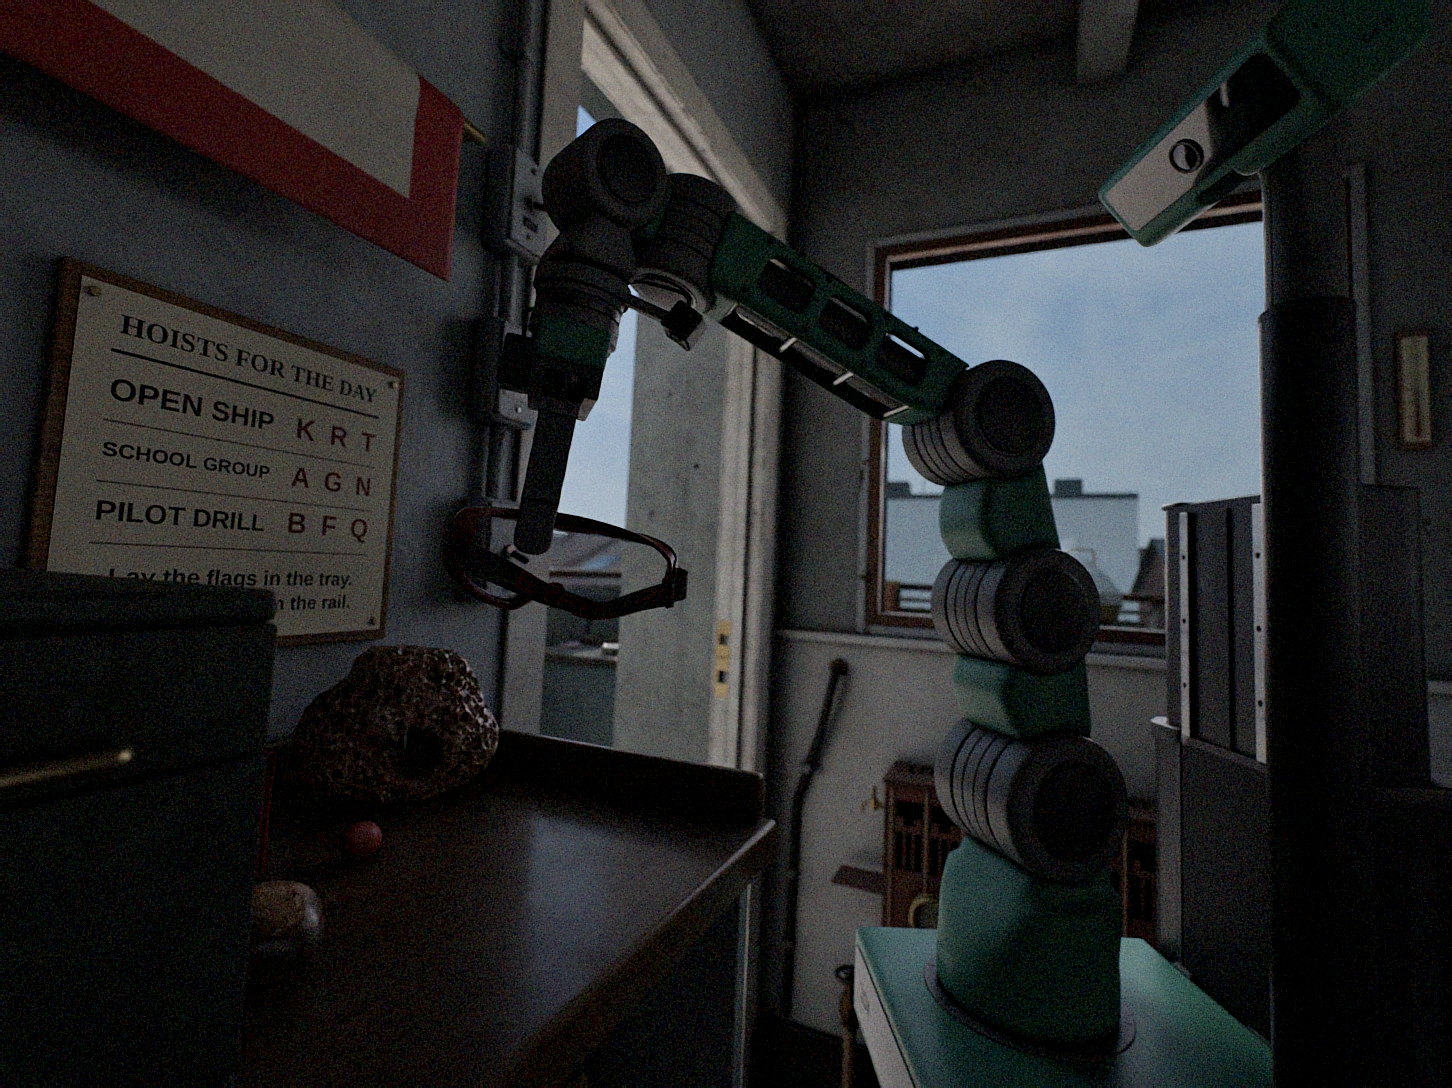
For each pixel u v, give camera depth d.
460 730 0.551
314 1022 0.282
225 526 0.531
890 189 1.705
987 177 1.612
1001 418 0.564
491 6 0.802
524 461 0.848
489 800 0.552
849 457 1.686
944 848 1.508
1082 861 0.548
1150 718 1.379
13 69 0.427
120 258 0.478
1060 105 1.560
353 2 0.639
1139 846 1.363
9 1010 0.185
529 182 0.804
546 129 0.882
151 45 0.426
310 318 0.604
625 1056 0.543
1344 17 0.401
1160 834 0.682
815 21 1.560
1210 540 0.639
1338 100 0.398
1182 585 0.666
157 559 0.490
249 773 0.240
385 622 0.664
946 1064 0.500
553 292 0.480
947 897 0.613
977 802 0.576
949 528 0.618
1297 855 0.440
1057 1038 0.521
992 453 0.564
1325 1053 0.422
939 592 0.632
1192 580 0.659
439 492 0.737
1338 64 0.399
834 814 1.617
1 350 0.423
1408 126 1.303
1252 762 0.572
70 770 0.178
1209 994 0.607
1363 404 1.286
